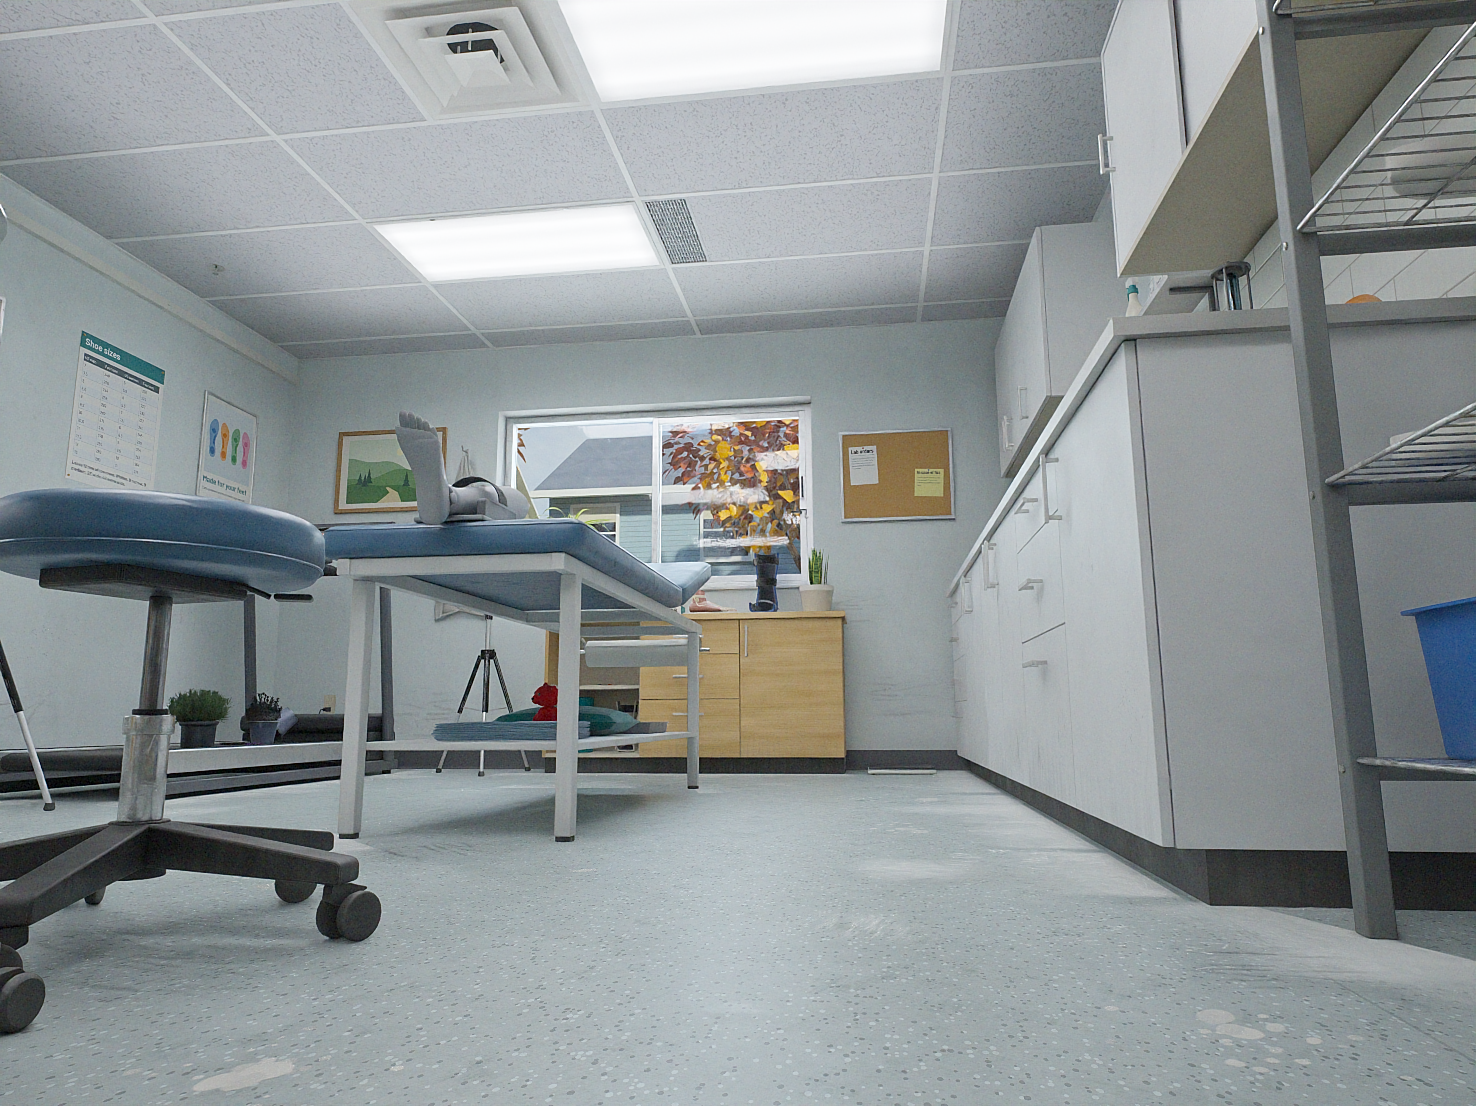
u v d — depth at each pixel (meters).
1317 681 1.408
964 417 5.116
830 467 5.173
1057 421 1.969
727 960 1.087
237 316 5.100
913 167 3.747
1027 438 4.206
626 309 5.038
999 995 0.945
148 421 4.516
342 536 2.210
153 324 4.570
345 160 3.680
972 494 5.043
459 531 2.171
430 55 3.056
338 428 5.623
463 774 4.698
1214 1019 0.866
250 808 2.968
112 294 4.324
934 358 5.193
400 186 3.862
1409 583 1.413
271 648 5.402
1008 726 2.937
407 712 5.277
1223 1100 0.686
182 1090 0.714
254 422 5.296
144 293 4.478
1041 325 3.701
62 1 2.858
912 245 4.368
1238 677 1.424
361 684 2.251
